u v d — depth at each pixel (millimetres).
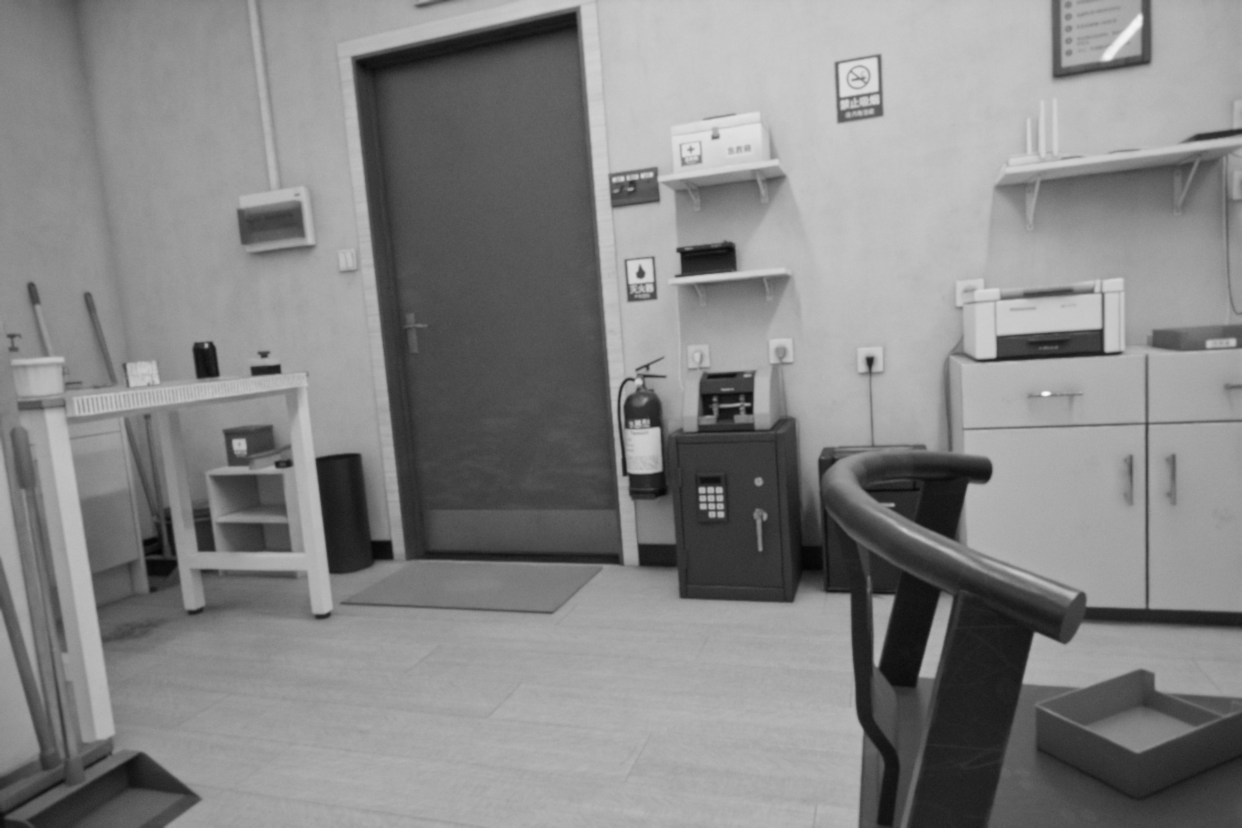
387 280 3352
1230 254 2363
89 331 3633
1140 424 2115
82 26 3632
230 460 3443
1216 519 2077
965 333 2478
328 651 2453
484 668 2234
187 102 3500
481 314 3279
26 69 3407
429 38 3081
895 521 596
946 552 546
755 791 1550
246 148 3432
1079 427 2151
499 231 3205
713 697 1956
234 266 3535
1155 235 2417
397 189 3328
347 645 2491
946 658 527
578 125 3043
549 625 2528
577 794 1587
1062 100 2448
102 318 3696
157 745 1929
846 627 2326
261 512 3444
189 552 2893
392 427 3367
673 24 2791
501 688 2097
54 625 1571
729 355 2881
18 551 1733
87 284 3632
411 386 3431
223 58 3410
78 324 3584
